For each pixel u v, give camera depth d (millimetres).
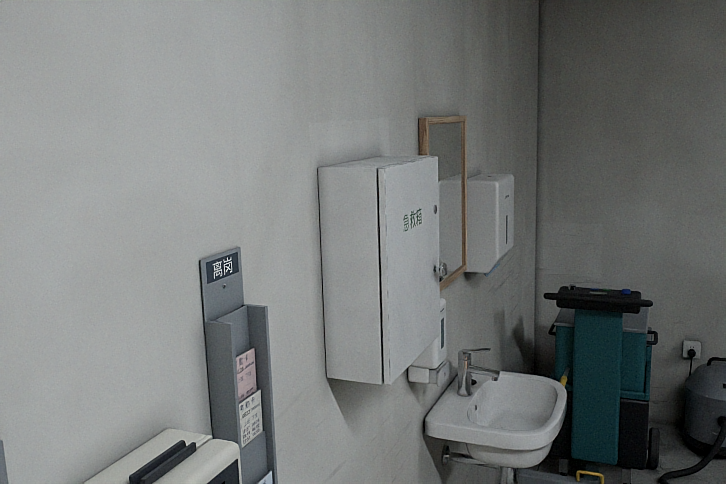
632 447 3100
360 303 1441
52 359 819
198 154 1061
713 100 3537
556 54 3801
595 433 3085
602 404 3050
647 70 3634
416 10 1949
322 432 1505
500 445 2051
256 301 1233
